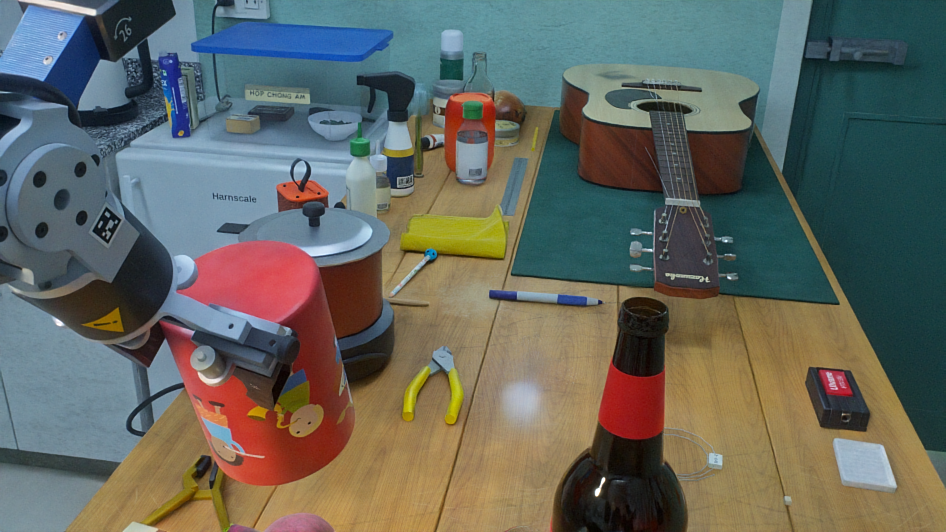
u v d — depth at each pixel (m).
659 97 1.637
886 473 0.818
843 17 1.900
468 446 0.841
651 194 1.489
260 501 0.760
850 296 2.155
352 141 1.230
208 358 0.404
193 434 0.844
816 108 1.986
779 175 1.616
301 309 0.498
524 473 0.806
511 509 0.761
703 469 0.820
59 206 0.331
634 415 0.506
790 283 1.185
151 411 2.002
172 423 0.860
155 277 0.398
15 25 2.127
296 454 0.541
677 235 1.065
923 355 2.191
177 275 0.418
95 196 0.342
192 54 2.092
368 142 1.232
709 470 0.812
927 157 1.994
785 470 0.822
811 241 1.333
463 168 1.491
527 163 1.634
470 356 0.993
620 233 1.327
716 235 1.332
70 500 2.038
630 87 1.706
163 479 0.783
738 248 1.289
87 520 0.732
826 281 1.195
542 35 1.958
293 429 0.529
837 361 1.008
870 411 0.917
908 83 1.935
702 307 1.122
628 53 1.947
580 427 0.875
